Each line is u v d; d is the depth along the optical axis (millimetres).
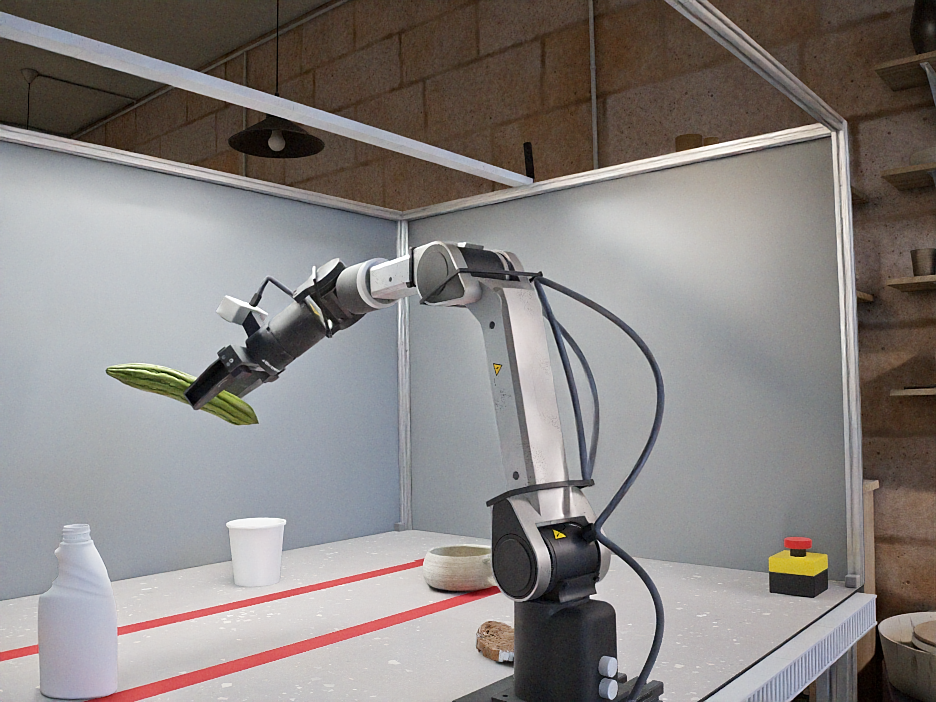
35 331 1297
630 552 1537
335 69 4640
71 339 1341
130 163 1415
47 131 6803
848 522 1269
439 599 1238
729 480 1418
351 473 1795
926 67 2488
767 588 1261
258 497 1609
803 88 1143
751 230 1404
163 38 5124
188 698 829
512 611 1162
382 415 1874
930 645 1971
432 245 804
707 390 1449
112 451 1386
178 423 1484
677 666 909
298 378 1697
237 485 1573
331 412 1760
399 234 1930
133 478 1413
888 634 2172
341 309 995
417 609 1180
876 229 2756
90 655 823
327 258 1770
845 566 1289
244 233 1610
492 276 811
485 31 3918
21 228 1285
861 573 1258
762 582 1302
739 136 3084
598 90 3500
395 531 1879
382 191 4358
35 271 1300
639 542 1526
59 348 1325
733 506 1412
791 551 1238
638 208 1546
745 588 1265
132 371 982
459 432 1817
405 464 1895
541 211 1690
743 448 1403
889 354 2721
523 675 710
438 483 1853
